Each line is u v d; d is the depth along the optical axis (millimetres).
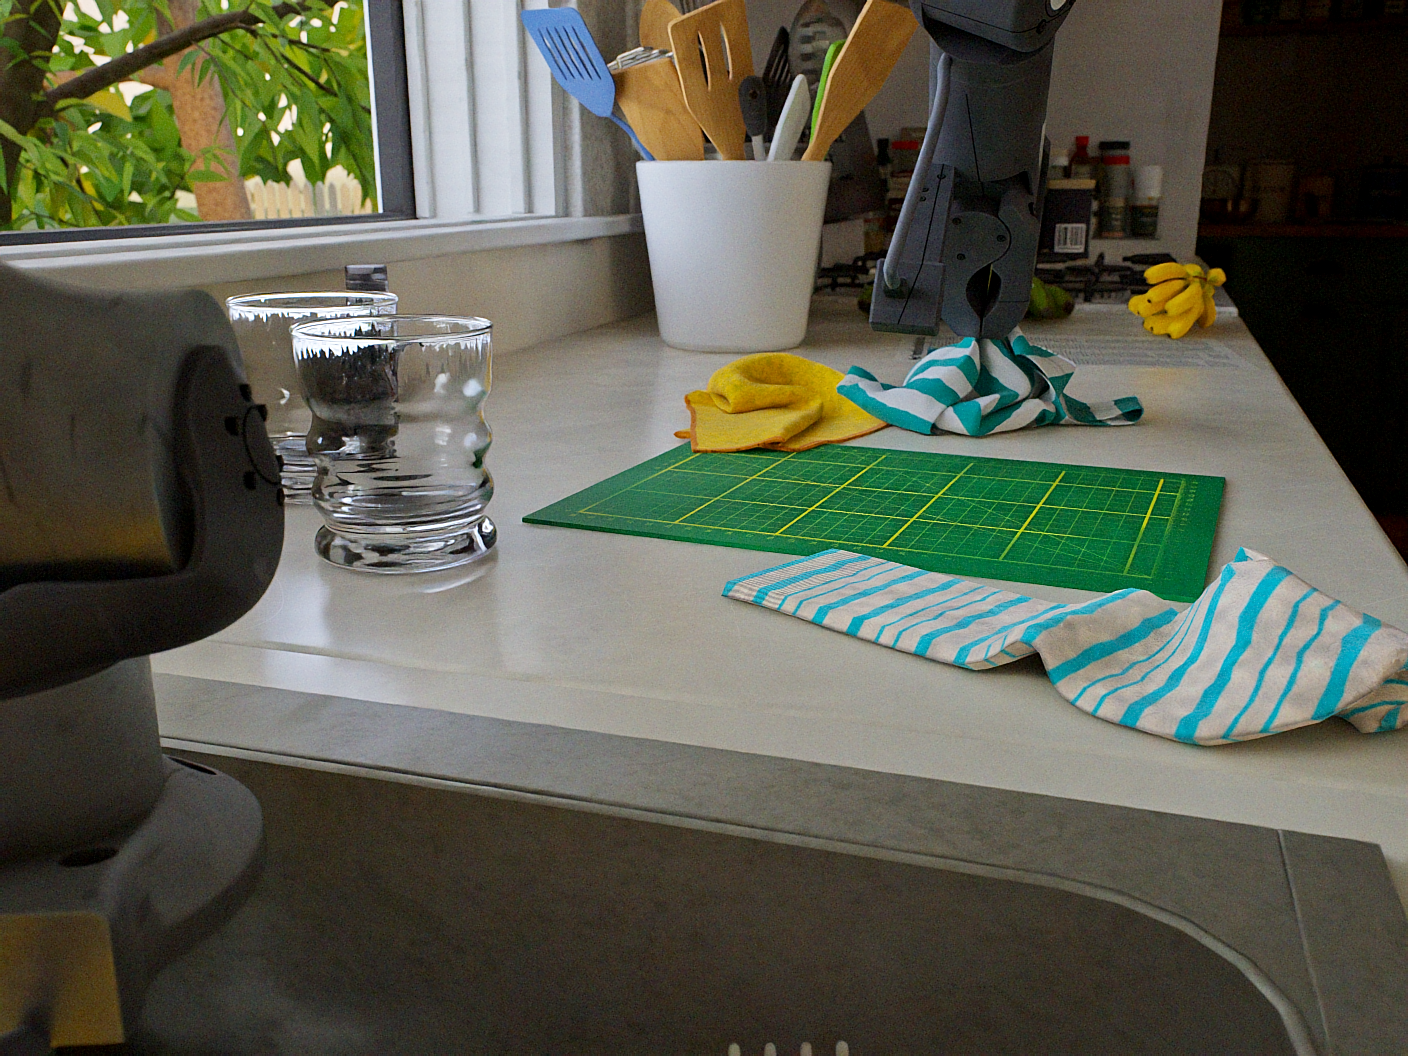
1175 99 2388
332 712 389
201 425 255
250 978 383
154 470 243
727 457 737
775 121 1452
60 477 241
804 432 809
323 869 363
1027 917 301
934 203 713
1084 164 2353
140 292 260
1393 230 3911
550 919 344
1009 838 316
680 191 1126
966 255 771
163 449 247
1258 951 272
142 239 799
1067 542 569
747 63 1055
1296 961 269
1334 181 4232
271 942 376
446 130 1300
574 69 1090
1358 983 261
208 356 262
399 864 355
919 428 807
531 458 745
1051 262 1980
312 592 509
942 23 686
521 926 347
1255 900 290
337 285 909
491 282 1128
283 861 367
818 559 528
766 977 328
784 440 750
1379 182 4151
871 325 684
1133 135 2424
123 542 247
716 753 361
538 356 1150
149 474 242
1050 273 1708
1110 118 2429
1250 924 281
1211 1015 277
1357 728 382
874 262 2306
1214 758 367
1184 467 723
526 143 1275
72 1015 246
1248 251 4066
